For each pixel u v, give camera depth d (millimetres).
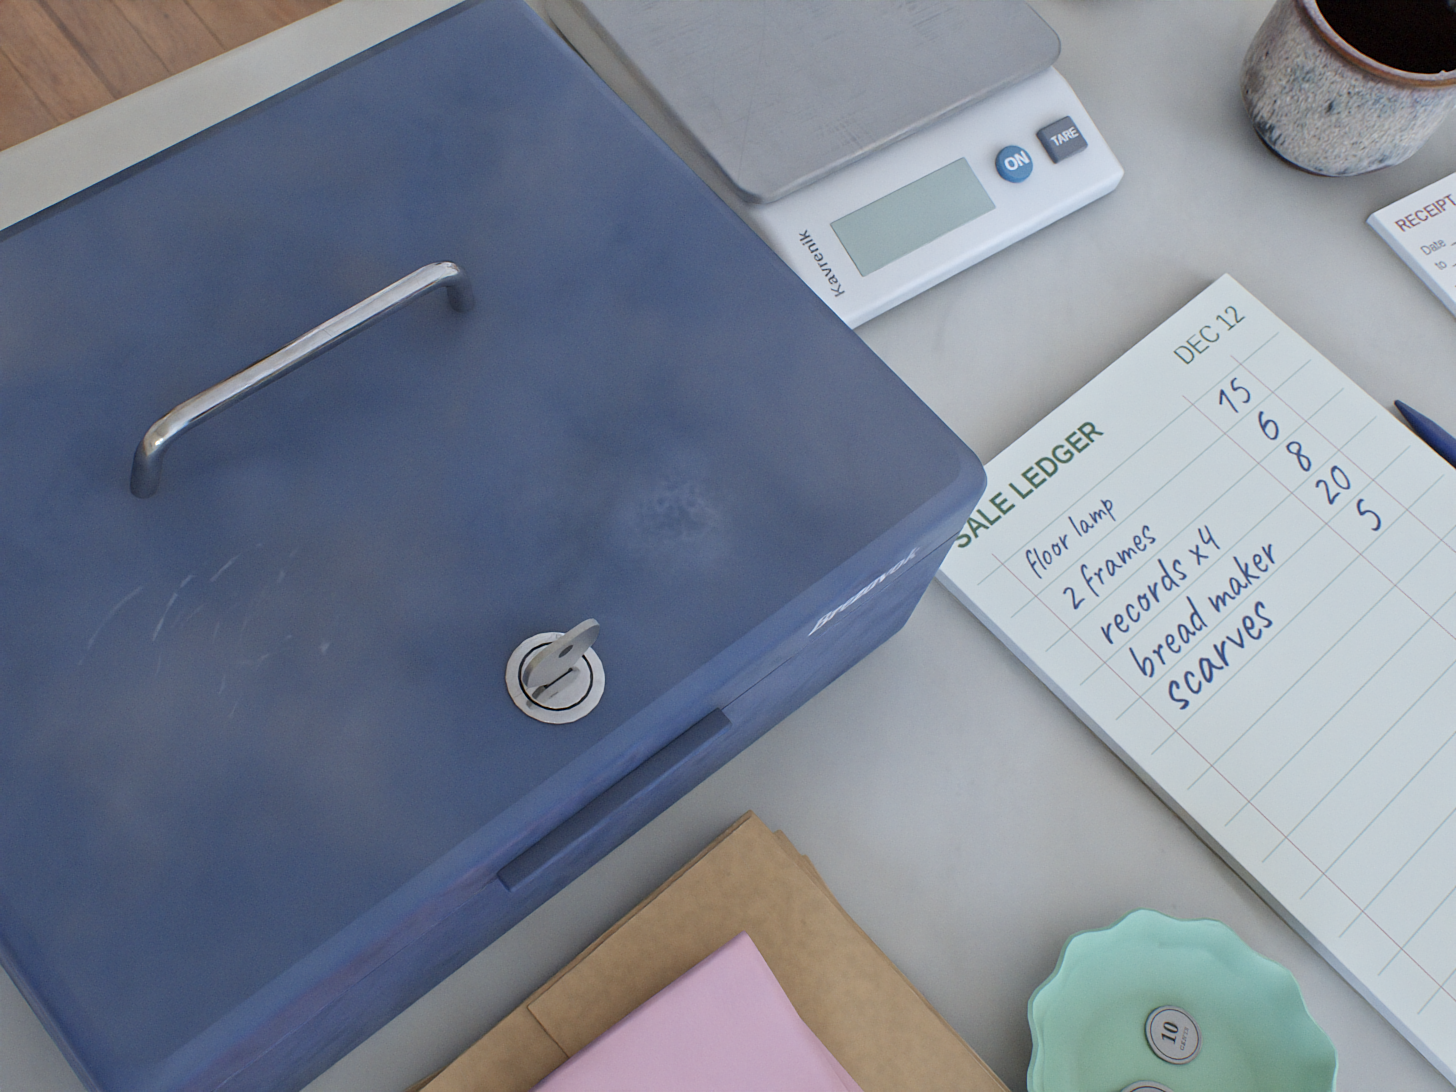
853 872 581
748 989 533
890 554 525
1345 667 636
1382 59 771
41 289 527
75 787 456
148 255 538
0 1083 515
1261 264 732
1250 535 658
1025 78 723
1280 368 698
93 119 688
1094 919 585
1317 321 721
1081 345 699
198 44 1681
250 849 454
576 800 482
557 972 544
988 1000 567
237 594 488
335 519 503
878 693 614
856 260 680
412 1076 532
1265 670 631
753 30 709
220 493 502
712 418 536
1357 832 605
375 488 509
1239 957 564
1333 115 717
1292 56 717
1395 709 630
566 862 533
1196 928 565
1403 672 638
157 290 532
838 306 673
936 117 702
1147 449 670
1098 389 681
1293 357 701
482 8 604
